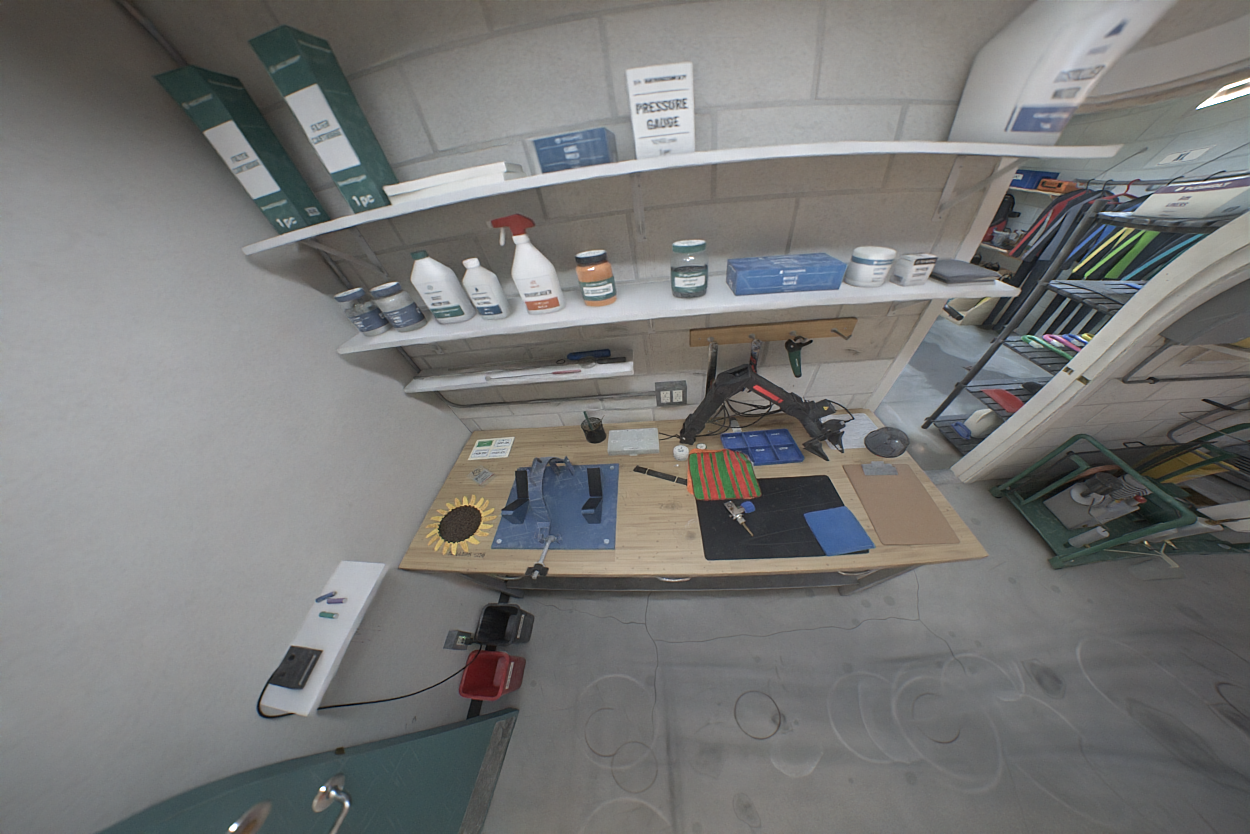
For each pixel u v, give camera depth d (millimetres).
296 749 553
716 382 964
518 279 682
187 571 468
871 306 876
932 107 501
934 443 1994
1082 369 1062
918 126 532
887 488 928
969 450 1786
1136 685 894
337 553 766
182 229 486
